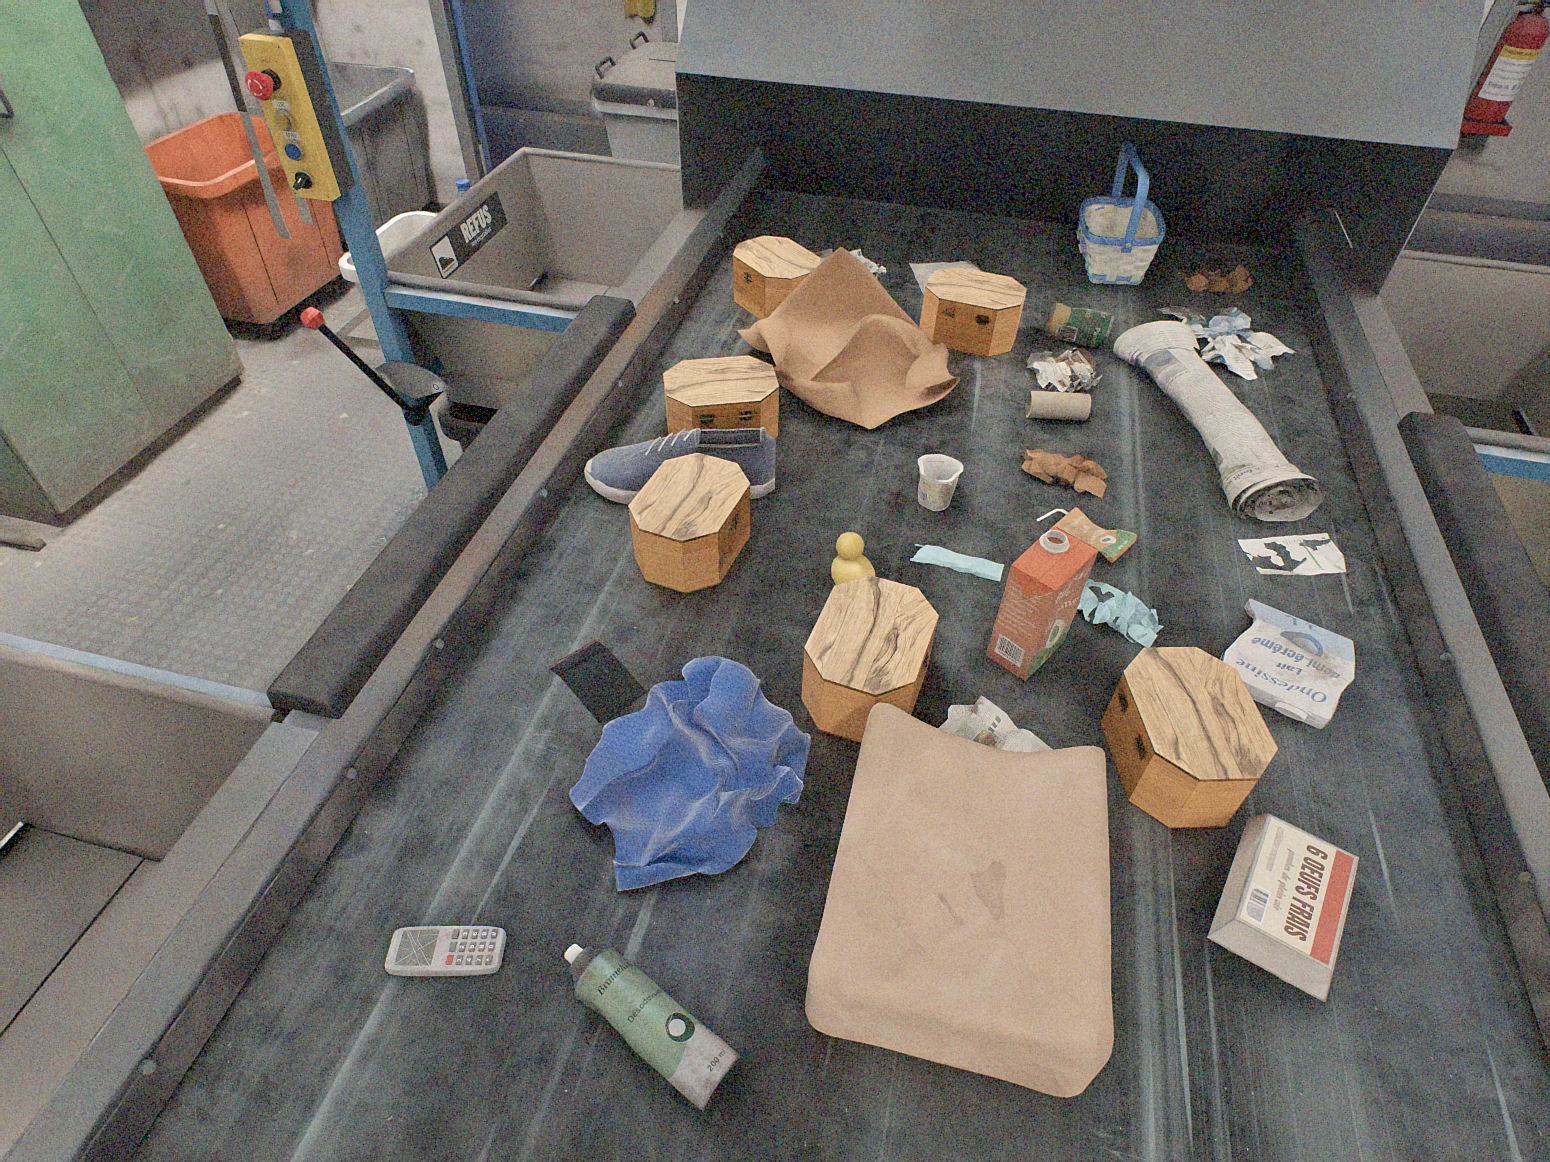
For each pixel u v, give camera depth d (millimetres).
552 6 4776
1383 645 1173
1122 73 1593
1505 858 937
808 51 1684
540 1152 752
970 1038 743
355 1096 779
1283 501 1353
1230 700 981
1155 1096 791
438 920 891
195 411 2984
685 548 1158
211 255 3052
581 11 4758
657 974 858
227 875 851
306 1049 805
